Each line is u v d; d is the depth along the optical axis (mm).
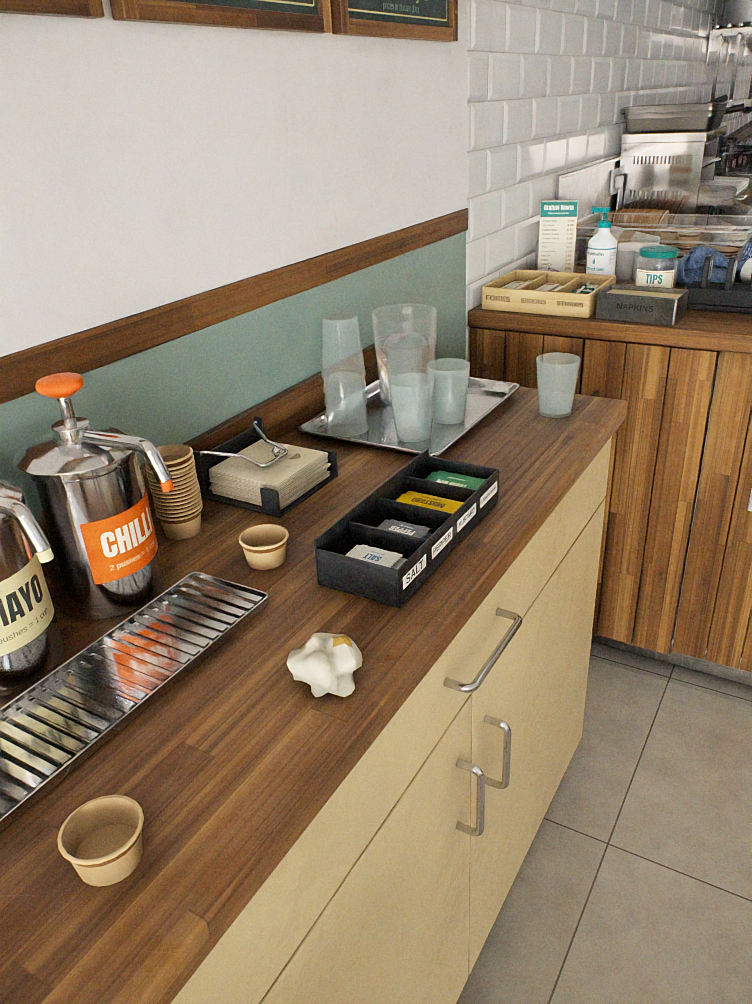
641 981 1395
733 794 1750
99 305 970
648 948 1447
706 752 1863
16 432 905
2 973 519
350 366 1476
